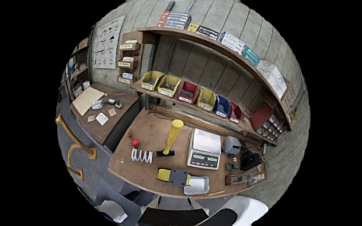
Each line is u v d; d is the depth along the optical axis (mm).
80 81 454
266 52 245
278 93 261
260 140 939
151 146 559
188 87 536
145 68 566
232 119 494
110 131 413
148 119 714
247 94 557
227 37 218
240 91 561
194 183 449
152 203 86
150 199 718
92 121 371
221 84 566
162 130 686
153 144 575
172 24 208
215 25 266
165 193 353
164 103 787
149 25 299
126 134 542
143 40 260
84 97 417
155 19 262
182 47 431
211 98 529
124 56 468
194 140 614
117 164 366
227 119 499
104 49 360
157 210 56
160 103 734
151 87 439
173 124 282
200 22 273
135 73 586
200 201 867
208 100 563
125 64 470
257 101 565
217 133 862
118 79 570
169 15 167
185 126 795
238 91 566
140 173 397
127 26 260
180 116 794
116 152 417
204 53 438
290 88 174
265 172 581
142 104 842
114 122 466
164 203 738
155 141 597
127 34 317
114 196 195
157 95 452
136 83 467
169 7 155
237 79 507
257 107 604
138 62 515
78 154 459
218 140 683
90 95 475
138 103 779
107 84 707
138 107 811
